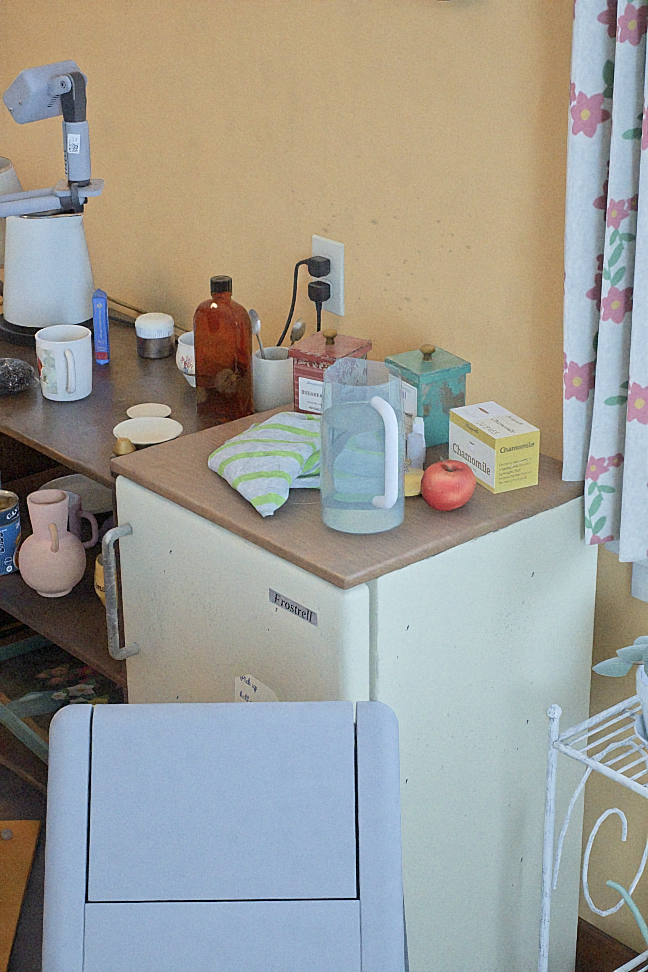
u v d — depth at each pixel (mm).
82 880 1828
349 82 2710
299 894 1824
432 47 2561
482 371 2659
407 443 2441
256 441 2433
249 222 2980
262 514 2319
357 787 1882
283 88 2826
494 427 2388
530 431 2375
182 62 3001
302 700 2306
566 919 2689
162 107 3075
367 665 2245
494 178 2538
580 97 2224
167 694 2552
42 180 3419
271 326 3009
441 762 2392
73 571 2915
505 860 2548
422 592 2269
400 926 1827
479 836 2493
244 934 1813
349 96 2718
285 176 2879
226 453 2429
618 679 2616
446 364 2501
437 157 2612
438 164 2614
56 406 2840
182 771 1860
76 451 2679
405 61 2609
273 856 1835
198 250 3106
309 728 1873
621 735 2642
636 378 2277
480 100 2519
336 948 1809
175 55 3010
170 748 1866
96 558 2900
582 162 2256
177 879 1828
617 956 2759
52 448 2690
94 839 1839
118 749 1866
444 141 2593
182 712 1882
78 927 1814
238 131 2938
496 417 2419
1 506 2995
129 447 2572
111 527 3069
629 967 2532
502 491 2388
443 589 2293
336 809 1849
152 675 2569
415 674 2307
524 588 2397
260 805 1850
